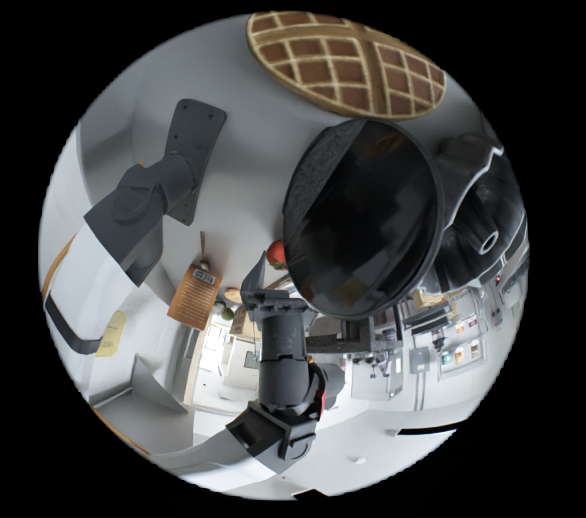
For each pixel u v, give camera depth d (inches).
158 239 3.73
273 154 5.12
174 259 13.71
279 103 3.32
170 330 27.98
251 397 109.65
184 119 3.26
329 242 2.64
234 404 80.98
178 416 7.56
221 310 21.38
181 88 2.08
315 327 57.42
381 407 51.47
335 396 4.99
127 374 6.93
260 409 3.64
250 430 2.64
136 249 2.56
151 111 2.46
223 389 112.69
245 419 3.30
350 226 2.16
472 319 24.93
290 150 4.91
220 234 9.51
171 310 10.24
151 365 15.72
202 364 202.35
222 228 9.02
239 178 6.15
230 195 6.97
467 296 38.13
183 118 3.21
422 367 46.43
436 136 2.25
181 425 5.94
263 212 7.68
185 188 5.20
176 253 12.56
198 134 3.98
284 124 4.03
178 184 4.59
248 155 5.21
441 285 5.66
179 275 17.30
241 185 6.46
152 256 3.84
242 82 2.51
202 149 4.58
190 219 8.07
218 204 7.49
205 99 2.91
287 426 2.48
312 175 3.20
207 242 10.41
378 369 60.99
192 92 2.45
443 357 32.57
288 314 6.38
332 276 2.52
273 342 5.35
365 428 32.43
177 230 9.67
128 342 9.13
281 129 4.21
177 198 4.96
